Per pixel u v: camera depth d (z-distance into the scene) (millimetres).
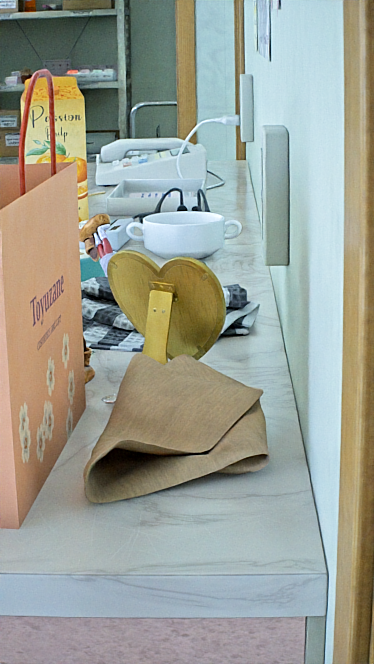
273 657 686
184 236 1512
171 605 673
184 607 673
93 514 753
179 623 681
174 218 1609
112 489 785
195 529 728
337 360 618
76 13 6198
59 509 761
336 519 624
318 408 745
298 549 696
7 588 674
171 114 6780
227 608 672
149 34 6664
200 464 796
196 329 1032
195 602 672
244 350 1118
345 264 466
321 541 708
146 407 883
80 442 883
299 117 883
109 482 795
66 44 6691
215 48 4050
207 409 872
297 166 919
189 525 734
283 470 821
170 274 1013
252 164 2245
